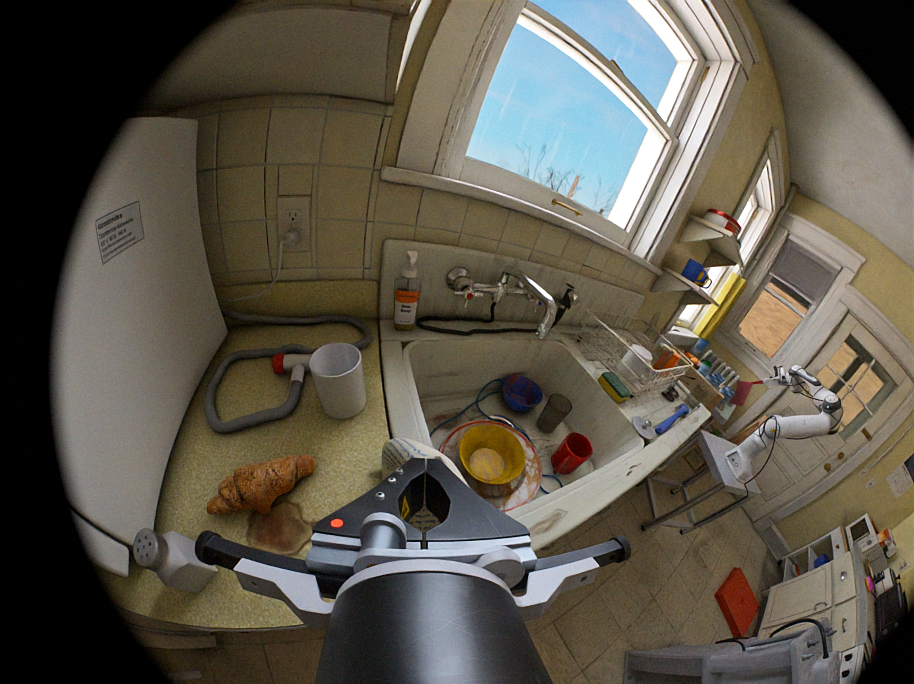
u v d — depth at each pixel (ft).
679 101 1.572
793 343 4.162
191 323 0.624
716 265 3.358
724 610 2.637
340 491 0.802
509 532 0.276
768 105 1.241
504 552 0.193
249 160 0.607
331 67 0.355
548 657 2.019
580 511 1.097
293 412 0.949
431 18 0.466
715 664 1.004
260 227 0.912
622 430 1.893
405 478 0.373
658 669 1.511
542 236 2.016
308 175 0.892
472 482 1.602
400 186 1.242
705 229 2.435
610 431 1.994
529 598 0.190
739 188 2.517
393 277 1.596
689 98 1.521
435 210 1.474
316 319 1.444
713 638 2.194
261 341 1.149
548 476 1.916
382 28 0.208
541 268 2.157
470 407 2.226
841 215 2.116
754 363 5.213
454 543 0.242
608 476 1.329
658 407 2.267
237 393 0.842
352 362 1.113
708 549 3.958
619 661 2.005
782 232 3.795
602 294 2.807
